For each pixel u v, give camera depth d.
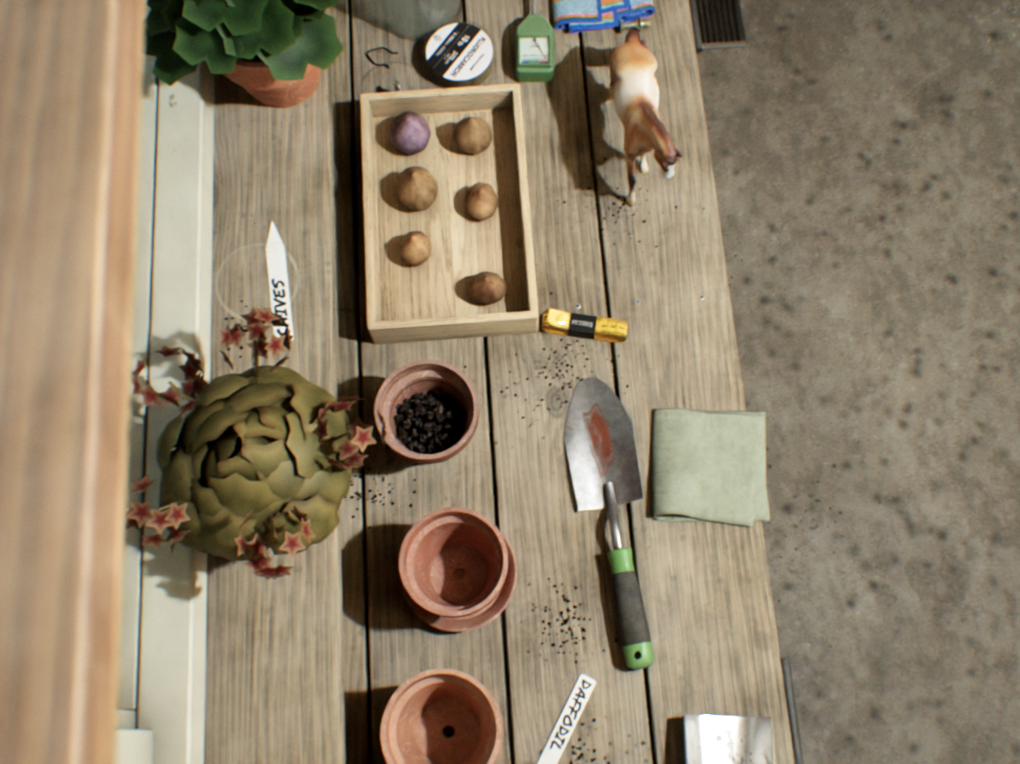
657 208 1.321
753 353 2.217
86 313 0.209
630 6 1.393
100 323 0.209
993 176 2.336
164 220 1.017
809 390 2.193
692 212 1.319
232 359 1.052
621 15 1.388
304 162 1.116
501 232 1.302
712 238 1.308
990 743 1.989
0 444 0.201
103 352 0.209
